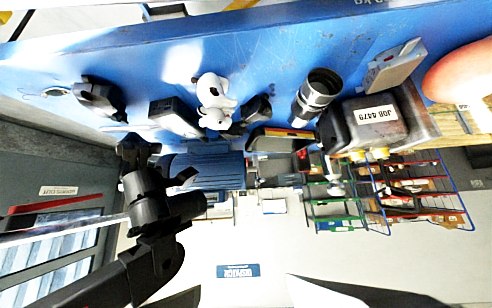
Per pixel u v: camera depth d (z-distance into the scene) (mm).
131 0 111
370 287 53
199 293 92
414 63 159
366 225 2112
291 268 2408
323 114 253
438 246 2340
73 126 1463
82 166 1791
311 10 137
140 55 153
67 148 1662
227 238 2611
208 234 2654
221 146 418
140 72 173
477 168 2423
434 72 177
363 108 224
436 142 1375
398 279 2260
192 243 2632
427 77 186
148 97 217
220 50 154
